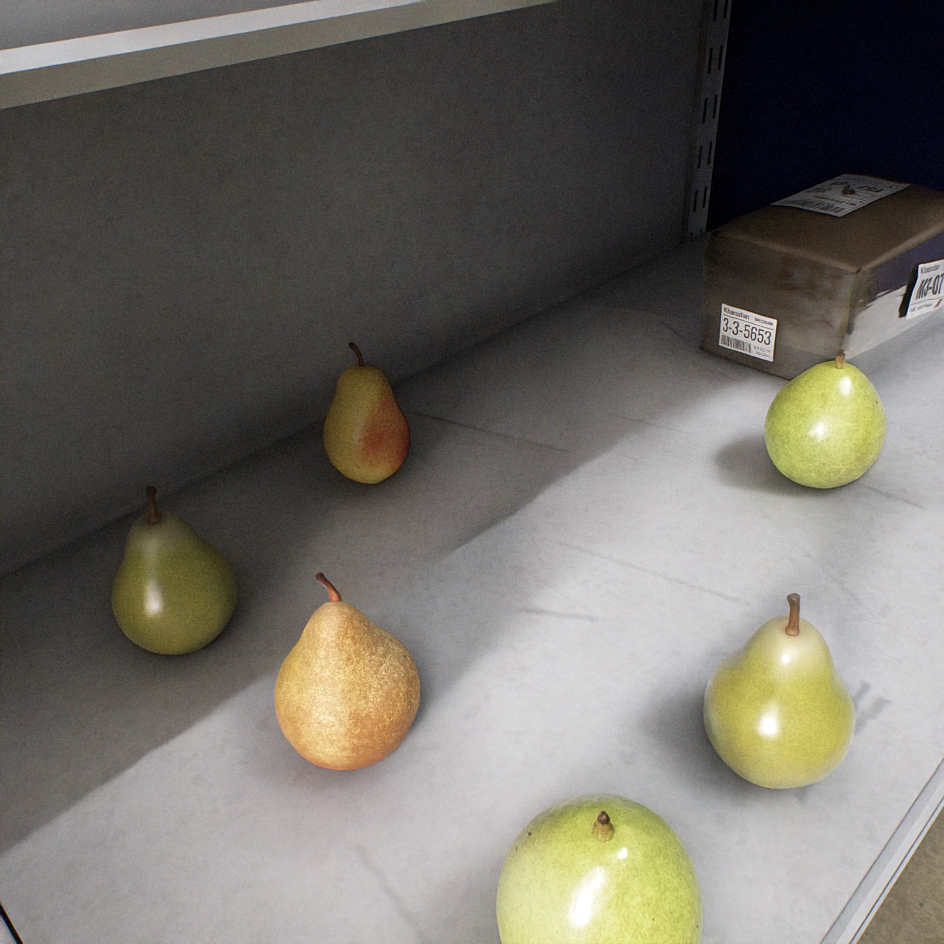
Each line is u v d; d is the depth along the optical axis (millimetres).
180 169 574
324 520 621
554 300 912
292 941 378
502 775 442
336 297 707
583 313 883
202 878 404
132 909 393
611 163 891
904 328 749
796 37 932
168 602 485
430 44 676
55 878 407
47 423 576
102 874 408
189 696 494
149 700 492
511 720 470
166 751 463
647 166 937
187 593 489
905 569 554
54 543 613
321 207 663
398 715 420
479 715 474
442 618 536
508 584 558
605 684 488
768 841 407
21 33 99
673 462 662
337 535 607
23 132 500
